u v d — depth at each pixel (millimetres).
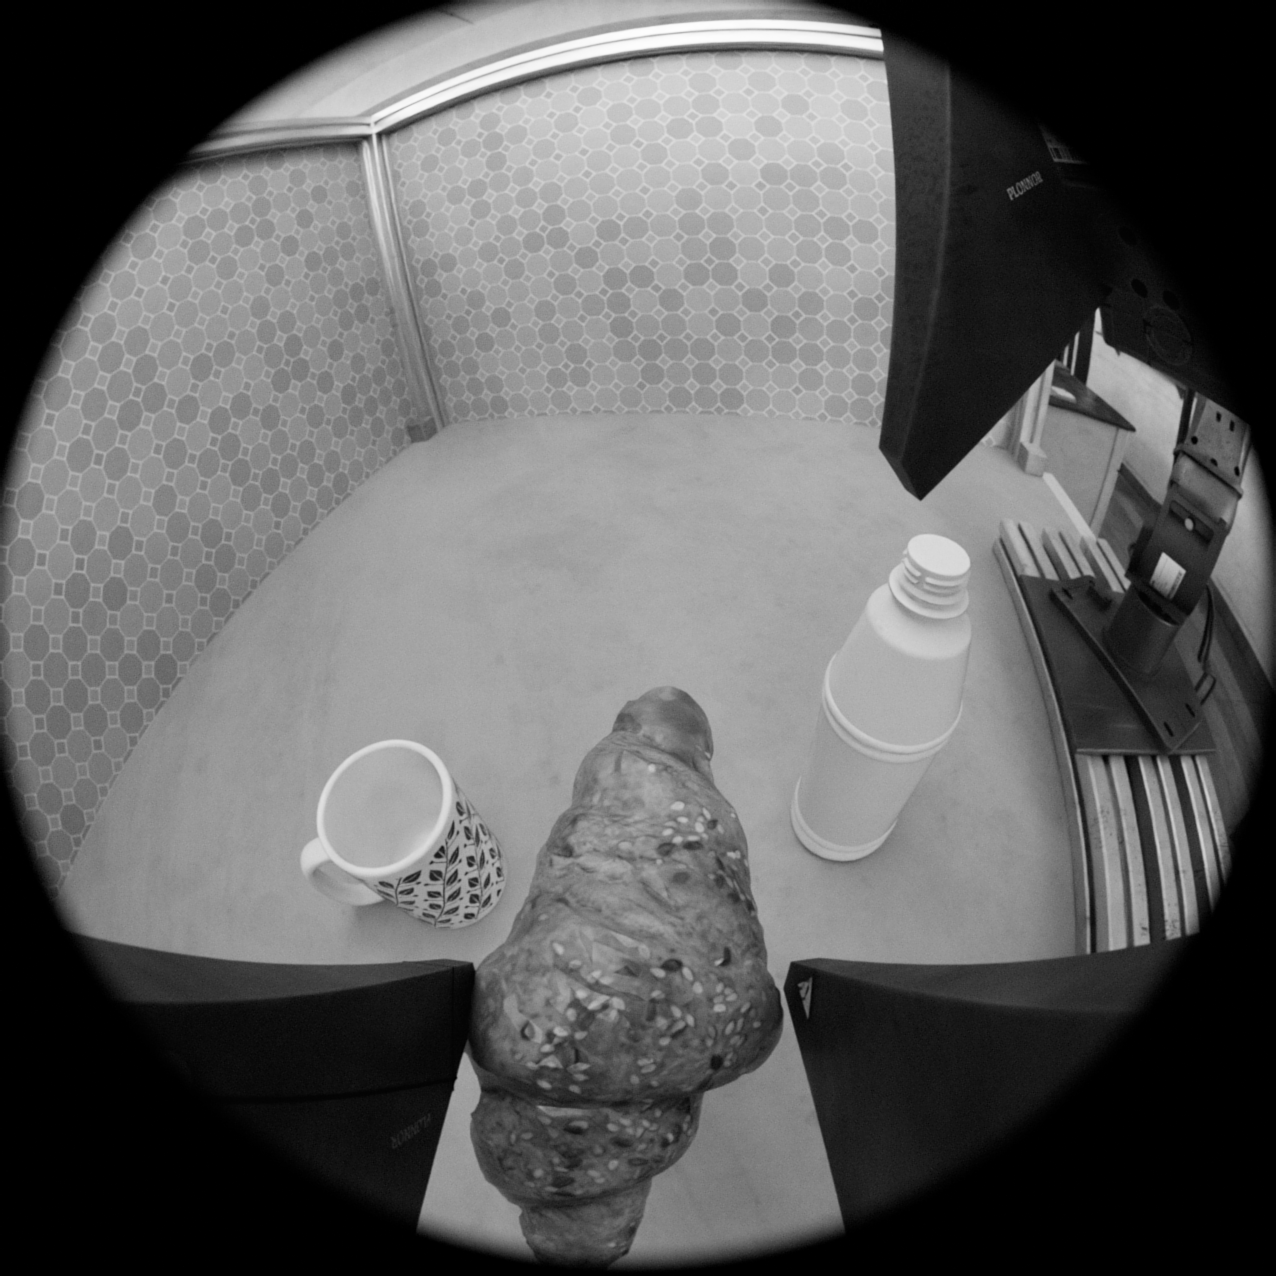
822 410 721
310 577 577
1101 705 262
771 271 594
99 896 241
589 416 823
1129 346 80
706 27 304
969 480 581
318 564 597
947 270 54
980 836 265
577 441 749
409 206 605
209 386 438
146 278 279
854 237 519
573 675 413
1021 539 417
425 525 622
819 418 731
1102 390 2414
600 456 699
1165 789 203
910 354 66
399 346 769
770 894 269
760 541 516
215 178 292
